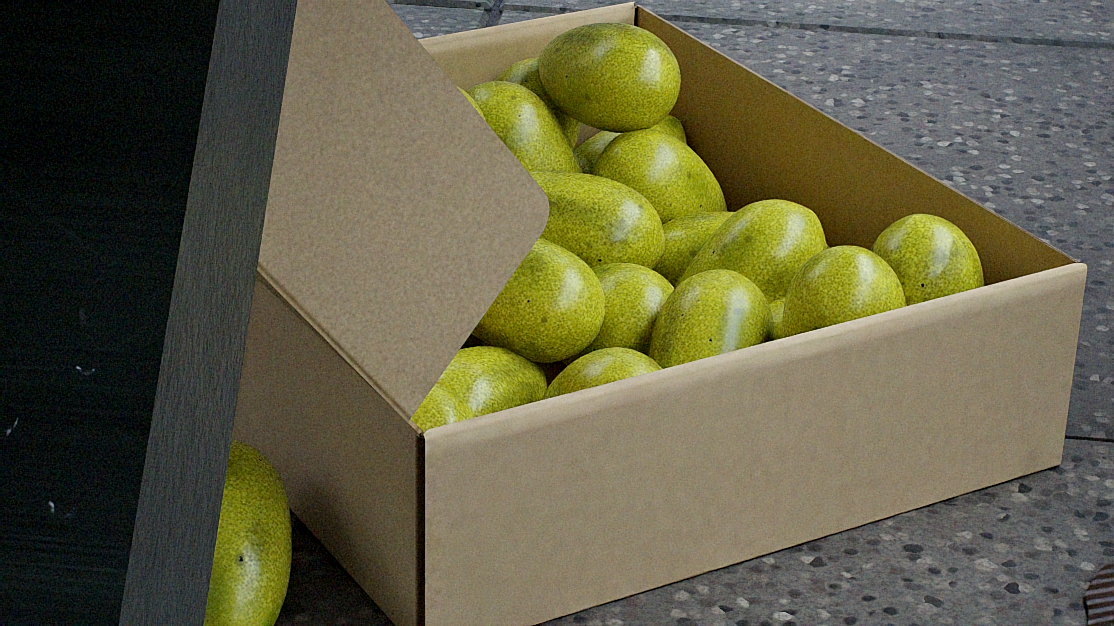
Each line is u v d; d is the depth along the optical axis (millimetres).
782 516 993
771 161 1215
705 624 954
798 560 997
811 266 1023
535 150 1176
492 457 903
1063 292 1024
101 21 220
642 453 940
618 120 1177
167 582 217
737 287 1051
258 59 237
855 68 1489
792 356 960
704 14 1567
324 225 834
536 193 872
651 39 1176
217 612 908
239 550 915
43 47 219
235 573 912
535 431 909
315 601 962
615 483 940
